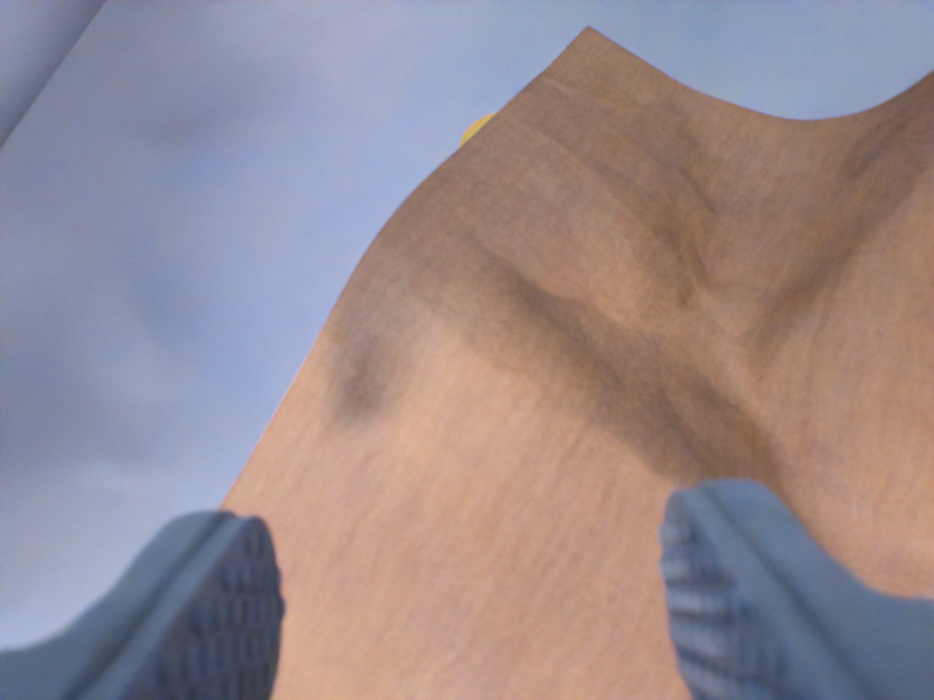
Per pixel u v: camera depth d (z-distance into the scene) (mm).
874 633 59
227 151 263
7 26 291
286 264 234
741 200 226
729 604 73
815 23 266
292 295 227
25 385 220
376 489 150
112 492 200
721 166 234
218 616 79
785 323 191
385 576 147
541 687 139
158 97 281
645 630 141
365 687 147
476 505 146
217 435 205
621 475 151
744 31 267
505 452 147
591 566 142
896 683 53
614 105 228
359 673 148
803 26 266
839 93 247
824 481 176
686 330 191
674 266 198
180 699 68
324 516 152
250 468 158
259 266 234
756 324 200
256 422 206
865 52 256
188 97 280
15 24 295
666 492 153
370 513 150
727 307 205
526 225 172
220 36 297
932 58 251
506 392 149
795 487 176
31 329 231
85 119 279
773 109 247
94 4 334
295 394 158
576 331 163
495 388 149
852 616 61
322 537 151
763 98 250
